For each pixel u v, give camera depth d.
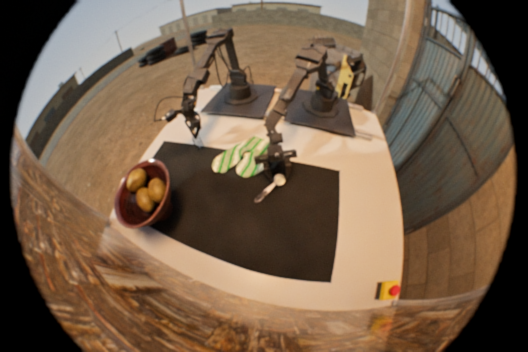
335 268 0.426
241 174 0.628
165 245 0.474
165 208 0.429
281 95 0.496
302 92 0.923
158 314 0.117
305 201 0.564
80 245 0.122
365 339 0.116
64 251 0.064
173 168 0.662
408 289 0.542
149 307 0.121
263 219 0.533
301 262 0.447
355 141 0.729
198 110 0.866
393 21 0.724
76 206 0.274
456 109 0.415
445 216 0.461
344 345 0.113
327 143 0.720
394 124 1.362
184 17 0.571
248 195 0.584
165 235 0.494
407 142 1.116
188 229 0.512
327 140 0.731
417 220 0.833
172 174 0.644
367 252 0.441
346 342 0.122
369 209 0.530
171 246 0.474
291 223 0.521
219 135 0.765
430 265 0.452
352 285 0.384
